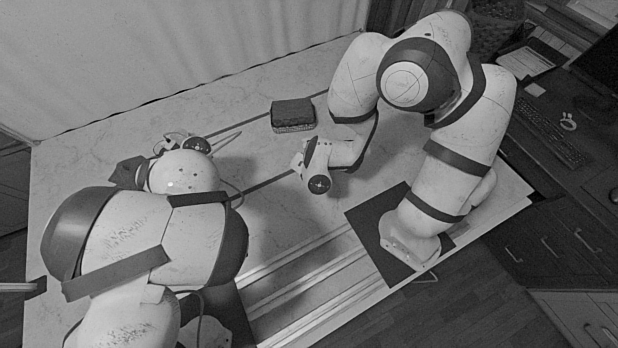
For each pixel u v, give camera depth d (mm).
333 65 1316
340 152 678
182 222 270
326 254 845
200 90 1237
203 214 293
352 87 437
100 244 231
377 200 890
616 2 1151
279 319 754
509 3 1187
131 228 243
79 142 1090
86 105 1069
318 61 1334
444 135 395
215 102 1196
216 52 1166
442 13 357
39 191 975
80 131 1120
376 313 1433
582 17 1204
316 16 1264
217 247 282
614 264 962
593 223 968
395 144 1063
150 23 939
